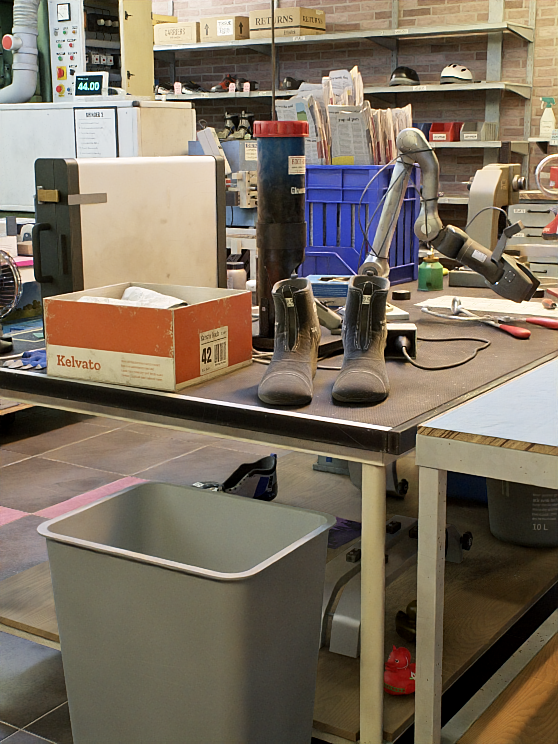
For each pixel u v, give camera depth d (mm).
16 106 5940
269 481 3187
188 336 2071
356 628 2284
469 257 2779
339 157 3408
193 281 2802
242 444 4543
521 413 1830
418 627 1835
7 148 6040
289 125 2417
